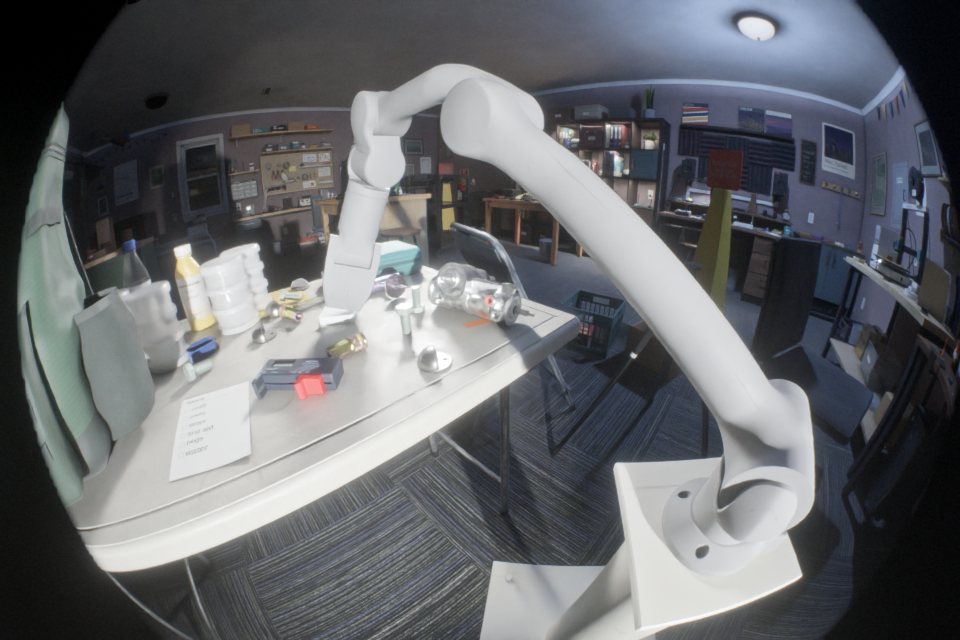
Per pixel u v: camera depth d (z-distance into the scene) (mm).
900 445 304
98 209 1825
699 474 244
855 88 943
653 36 1863
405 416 298
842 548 339
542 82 3621
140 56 710
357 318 514
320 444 252
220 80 1965
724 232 1582
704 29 1479
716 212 1575
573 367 1637
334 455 243
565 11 1718
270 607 436
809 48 952
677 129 2999
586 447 1110
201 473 185
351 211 408
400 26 1942
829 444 824
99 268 799
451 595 595
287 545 650
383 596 569
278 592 492
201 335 428
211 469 194
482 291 492
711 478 181
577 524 803
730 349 152
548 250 3562
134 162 2149
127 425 169
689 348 164
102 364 145
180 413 246
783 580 107
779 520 99
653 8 1421
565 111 3577
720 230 1565
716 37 1529
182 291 405
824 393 608
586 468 1013
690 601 130
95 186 1660
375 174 384
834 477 654
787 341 821
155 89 1358
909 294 491
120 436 158
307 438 256
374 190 402
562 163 198
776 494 104
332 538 714
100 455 111
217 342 389
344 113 4439
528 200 3571
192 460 194
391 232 2226
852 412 485
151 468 162
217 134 3052
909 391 336
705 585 138
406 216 2589
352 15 1613
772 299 735
